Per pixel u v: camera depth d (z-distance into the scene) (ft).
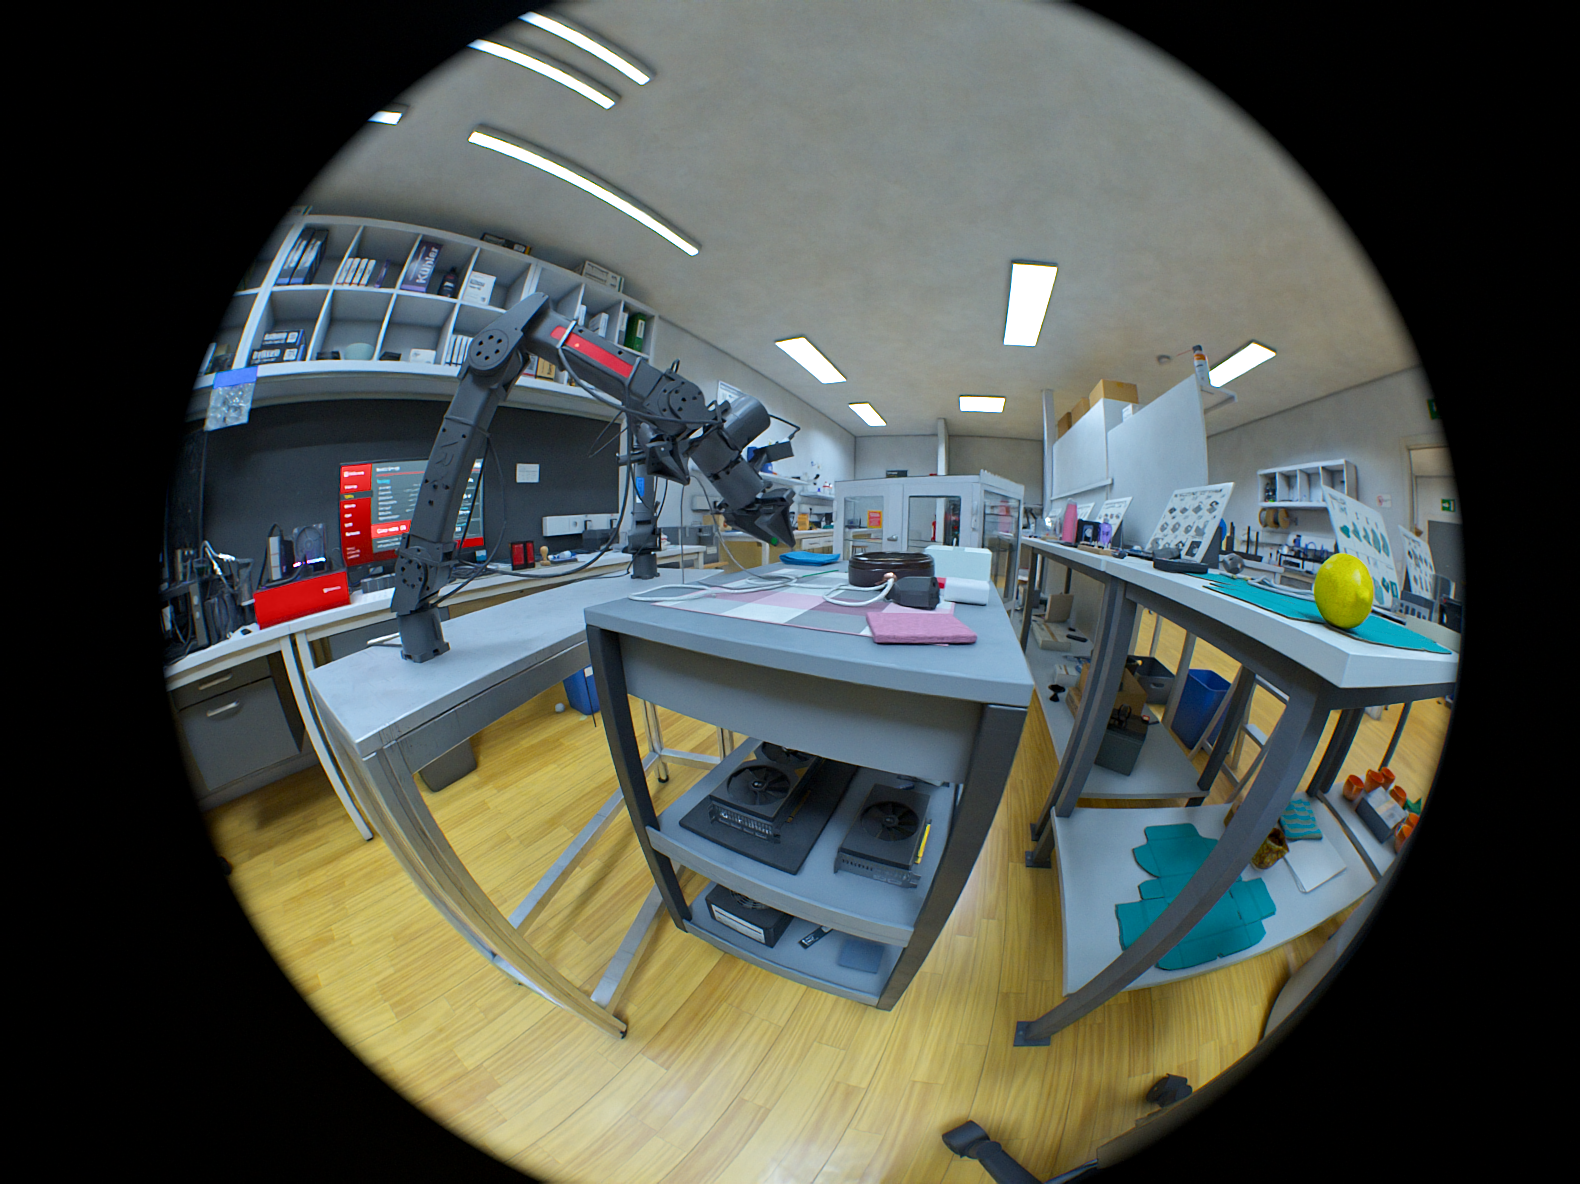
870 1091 0.710
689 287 6.247
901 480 4.679
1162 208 1.573
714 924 1.705
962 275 5.499
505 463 4.924
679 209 3.648
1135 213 2.023
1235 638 0.779
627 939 1.472
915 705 0.907
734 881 1.253
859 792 1.920
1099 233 2.905
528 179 1.816
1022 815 3.123
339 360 1.217
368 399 2.185
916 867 1.356
